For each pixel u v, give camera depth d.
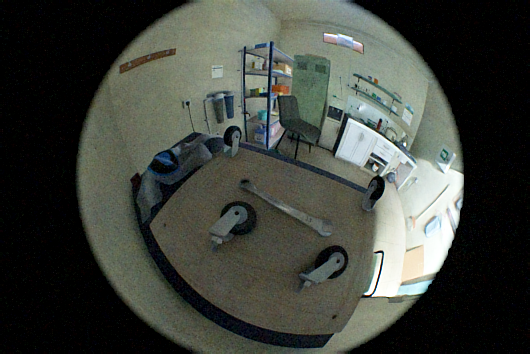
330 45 0.660
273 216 0.163
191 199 0.171
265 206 0.174
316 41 0.708
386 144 1.060
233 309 0.055
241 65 0.812
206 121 0.952
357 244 0.119
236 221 0.128
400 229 0.693
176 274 0.088
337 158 1.816
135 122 0.261
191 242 0.118
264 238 0.139
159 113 0.443
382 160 1.390
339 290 0.069
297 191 0.196
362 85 0.978
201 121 0.895
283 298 0.075
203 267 0.096
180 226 0.132
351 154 1.597
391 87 0.533
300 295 0.076
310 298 0.070
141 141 0.382
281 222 0.156
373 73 0.623
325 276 0.077
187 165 0.228
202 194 0.181
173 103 0.517
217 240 0.112
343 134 1.472
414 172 0.742
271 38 0.775
